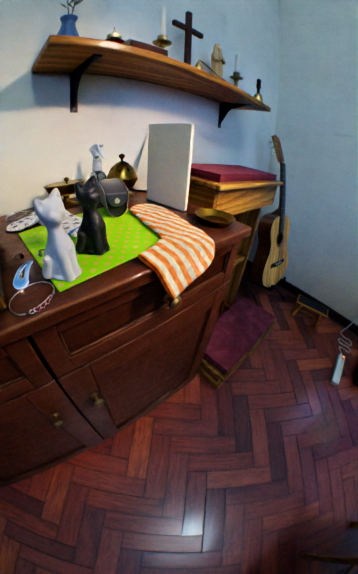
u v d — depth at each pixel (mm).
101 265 291
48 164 504
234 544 273
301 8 432
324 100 763
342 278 1097
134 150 650
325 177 995
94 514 397
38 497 409
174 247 319
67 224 390
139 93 542
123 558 247
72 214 431
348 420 603
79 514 387
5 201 475
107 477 535
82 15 289
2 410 239
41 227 401
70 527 333
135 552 274
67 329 258
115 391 452
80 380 329
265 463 551
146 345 411
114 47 277
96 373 349
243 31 569
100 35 359
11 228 386
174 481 532
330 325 1172
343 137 788
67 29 256
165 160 476
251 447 623
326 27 425
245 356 898
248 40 617
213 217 470
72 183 484
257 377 916
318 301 1284
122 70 410
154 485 519
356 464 393
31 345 232
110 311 308
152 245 344
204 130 784
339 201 974
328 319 1222
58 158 514
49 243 233
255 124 977
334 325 1168
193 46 523
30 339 248
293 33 617
